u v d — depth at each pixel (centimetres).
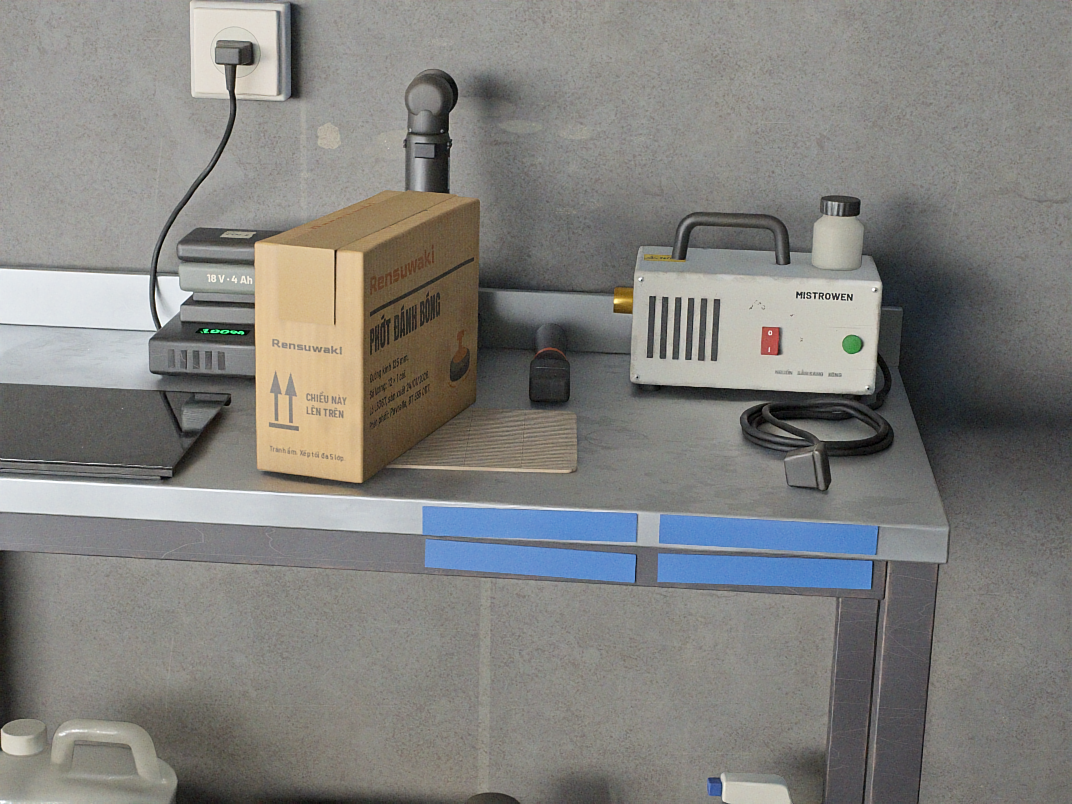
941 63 202.8
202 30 204.0
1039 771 222.3
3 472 167.9
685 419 188.2
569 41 205.2
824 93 204.5
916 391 212.0
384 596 223.1
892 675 166.9
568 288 212.1
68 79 210.5
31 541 170.5
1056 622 217.6
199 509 166.3
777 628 220.4
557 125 207.6
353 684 226.3
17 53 210.2
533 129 207.9
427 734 227.2
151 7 207.8
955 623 218.5
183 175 212.2
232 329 199.3
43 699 229.9
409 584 222.5
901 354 211.1
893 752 168.7
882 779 169.4
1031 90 202.8
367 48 207.1
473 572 168.0
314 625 224.8
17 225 215.2
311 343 164.3
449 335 181.6
